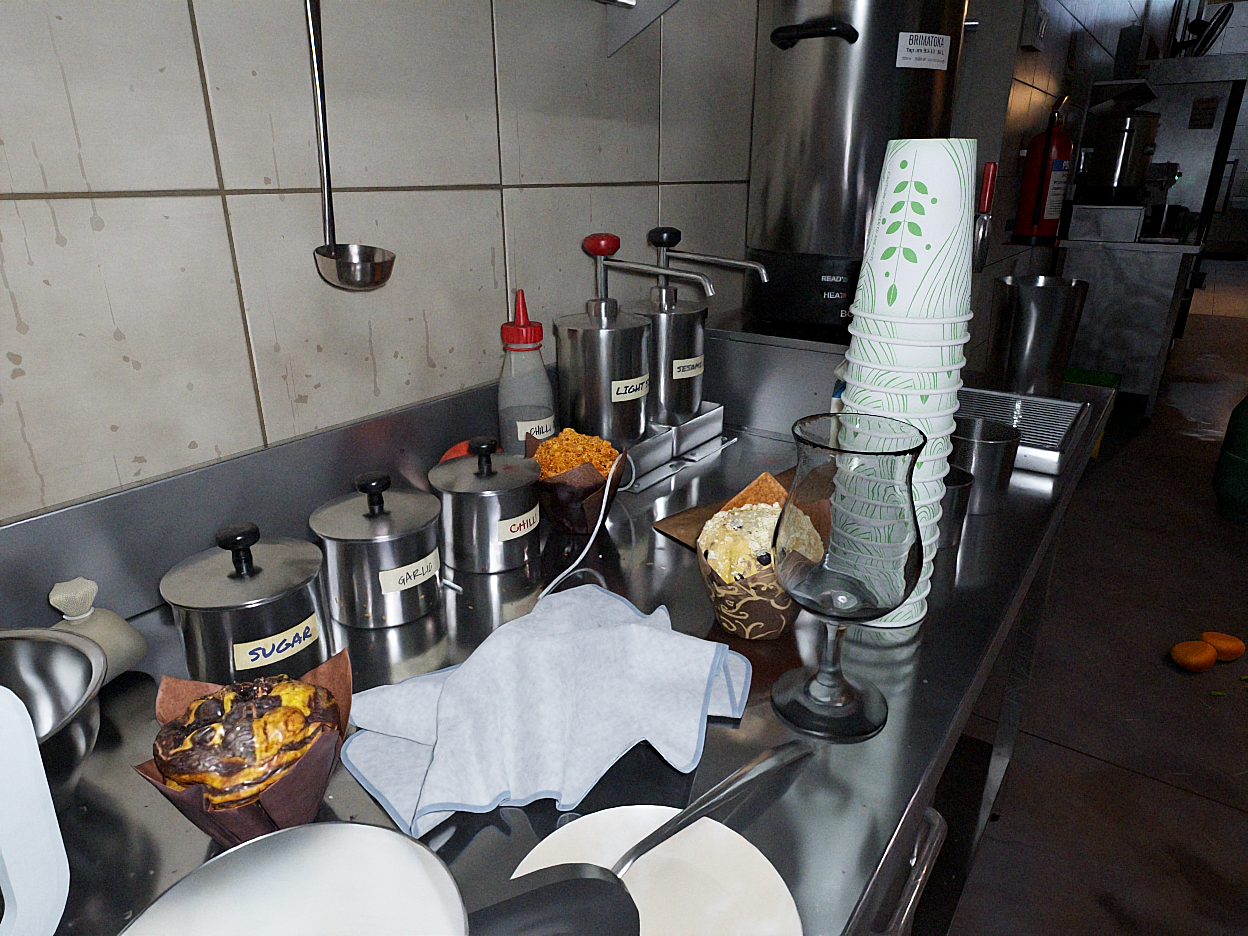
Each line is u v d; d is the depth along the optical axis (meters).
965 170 0.477
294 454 0.672
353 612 0.569
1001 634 0.587
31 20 0.484
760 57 0.954
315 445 0.687
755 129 0.988
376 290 0.728
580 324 0.806
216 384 0.624
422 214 0.753
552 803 0.415
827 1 0.856
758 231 1.003
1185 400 4.268
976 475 0.747
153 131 0.551
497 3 0.775
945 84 0.898
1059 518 0.810
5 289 0.501
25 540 0.522
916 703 0.493
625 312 0.907
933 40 0.865
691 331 0.901
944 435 0.528
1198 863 1.410
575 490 0.688
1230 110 4.813
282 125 0.625
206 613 0.463
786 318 0.991
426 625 0.579
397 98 0.705
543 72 0.844
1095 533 2.699
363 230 0.704
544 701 0.434
